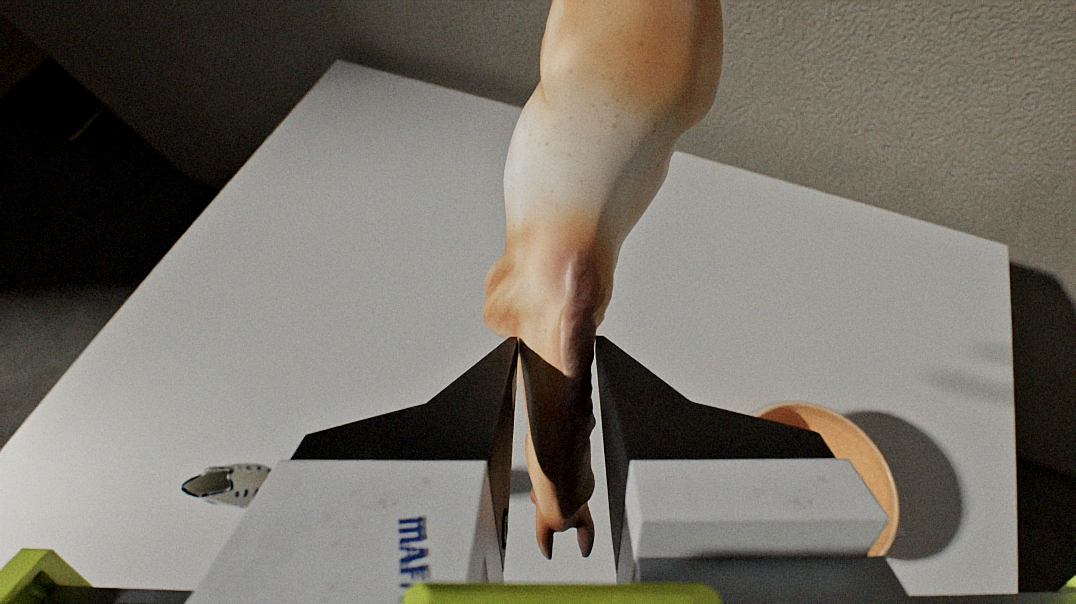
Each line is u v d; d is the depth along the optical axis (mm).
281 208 629
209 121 1239
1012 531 426
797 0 470
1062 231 584
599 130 112
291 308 560
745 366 508
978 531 427
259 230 614
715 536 66
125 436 497
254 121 1144
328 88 735
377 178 647
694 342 522
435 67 749
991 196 580
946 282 544
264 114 1094
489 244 591
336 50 800
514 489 460
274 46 853
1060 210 560
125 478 477
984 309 527
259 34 837
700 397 494
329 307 559
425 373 517
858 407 483
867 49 486
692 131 672
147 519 458
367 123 696
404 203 625
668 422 85
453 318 546
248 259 594
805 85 547
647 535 66
